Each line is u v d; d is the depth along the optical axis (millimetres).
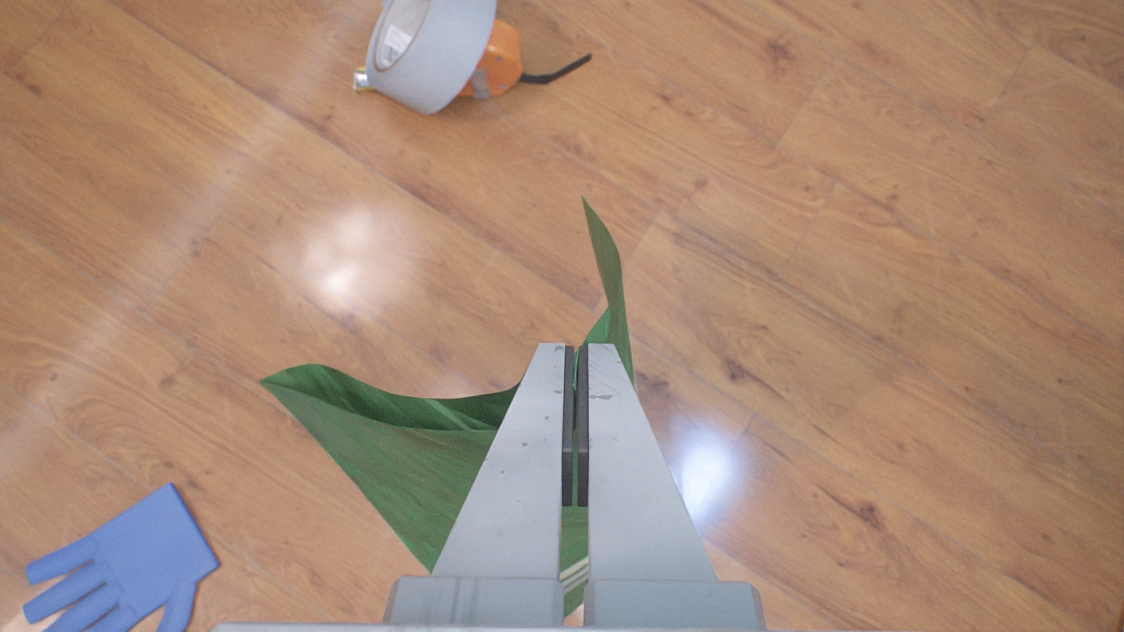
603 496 135
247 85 677
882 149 666
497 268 642
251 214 652
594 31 689
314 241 647
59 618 578
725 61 683
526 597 115
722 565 593
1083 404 620
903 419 617
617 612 113
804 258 645
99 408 617
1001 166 662
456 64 589
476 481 138
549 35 688
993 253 646
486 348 628
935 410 618
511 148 665
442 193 656
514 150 664
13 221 650
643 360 626
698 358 627
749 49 685
